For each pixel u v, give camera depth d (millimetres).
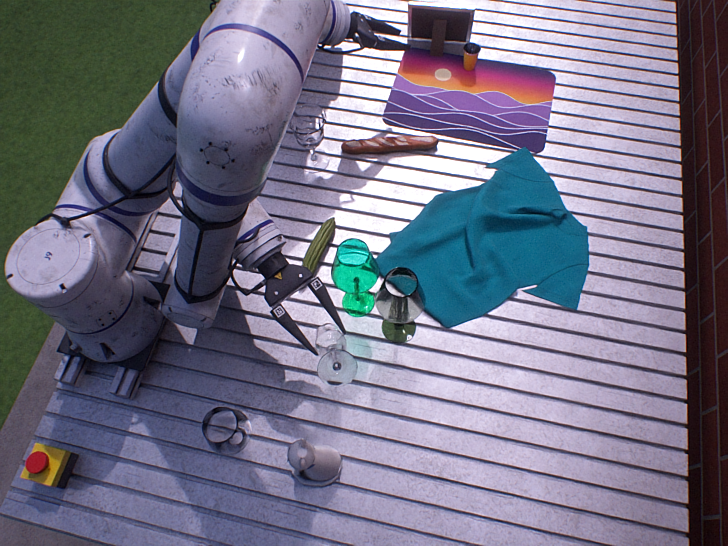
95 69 2939
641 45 1606
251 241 1020
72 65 2959
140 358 1180
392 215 1374
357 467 1115
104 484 1125
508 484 1092
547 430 1136
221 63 568
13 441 2042
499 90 1541
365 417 1158
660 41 1611
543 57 1594
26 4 3192
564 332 1240
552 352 1221
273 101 584
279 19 609
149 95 821
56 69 2949
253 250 1021
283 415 1169
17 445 2035
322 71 1594
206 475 1116
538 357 1204
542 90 1537
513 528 1058
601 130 1472
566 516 1064
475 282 1275
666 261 1297
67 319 1020
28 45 3039
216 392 1191
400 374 1197
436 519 1068
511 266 1300
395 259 1298
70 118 2793
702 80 1648
